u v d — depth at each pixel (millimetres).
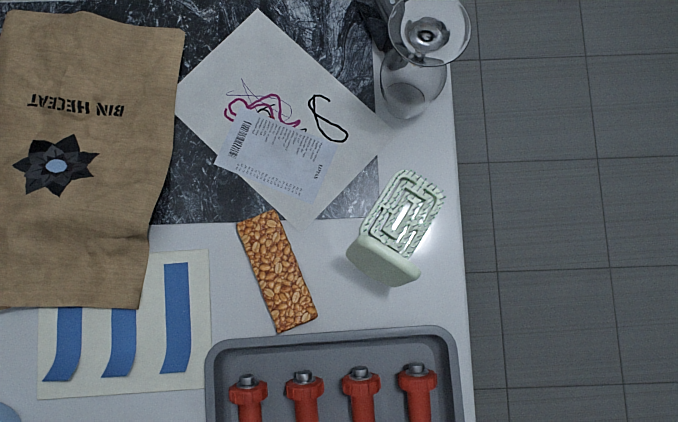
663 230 1384
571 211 1393
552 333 1343
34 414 504
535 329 1345
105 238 501
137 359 509
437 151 544
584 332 1343
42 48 543
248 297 521
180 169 539
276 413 501
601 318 1348
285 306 505
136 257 521
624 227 1385
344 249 528
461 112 1437
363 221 522
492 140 1424
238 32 561
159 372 507
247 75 554
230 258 527
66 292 507
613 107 1437
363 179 537
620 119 1432
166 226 533
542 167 1412
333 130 544
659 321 1347
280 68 555
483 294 1359
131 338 512
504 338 1341
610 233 1383
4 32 552
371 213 523
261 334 515
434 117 550
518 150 1419
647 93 1443
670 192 1400
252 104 549
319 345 508
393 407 501
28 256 496
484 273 1367
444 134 547
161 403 505
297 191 534
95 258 517
